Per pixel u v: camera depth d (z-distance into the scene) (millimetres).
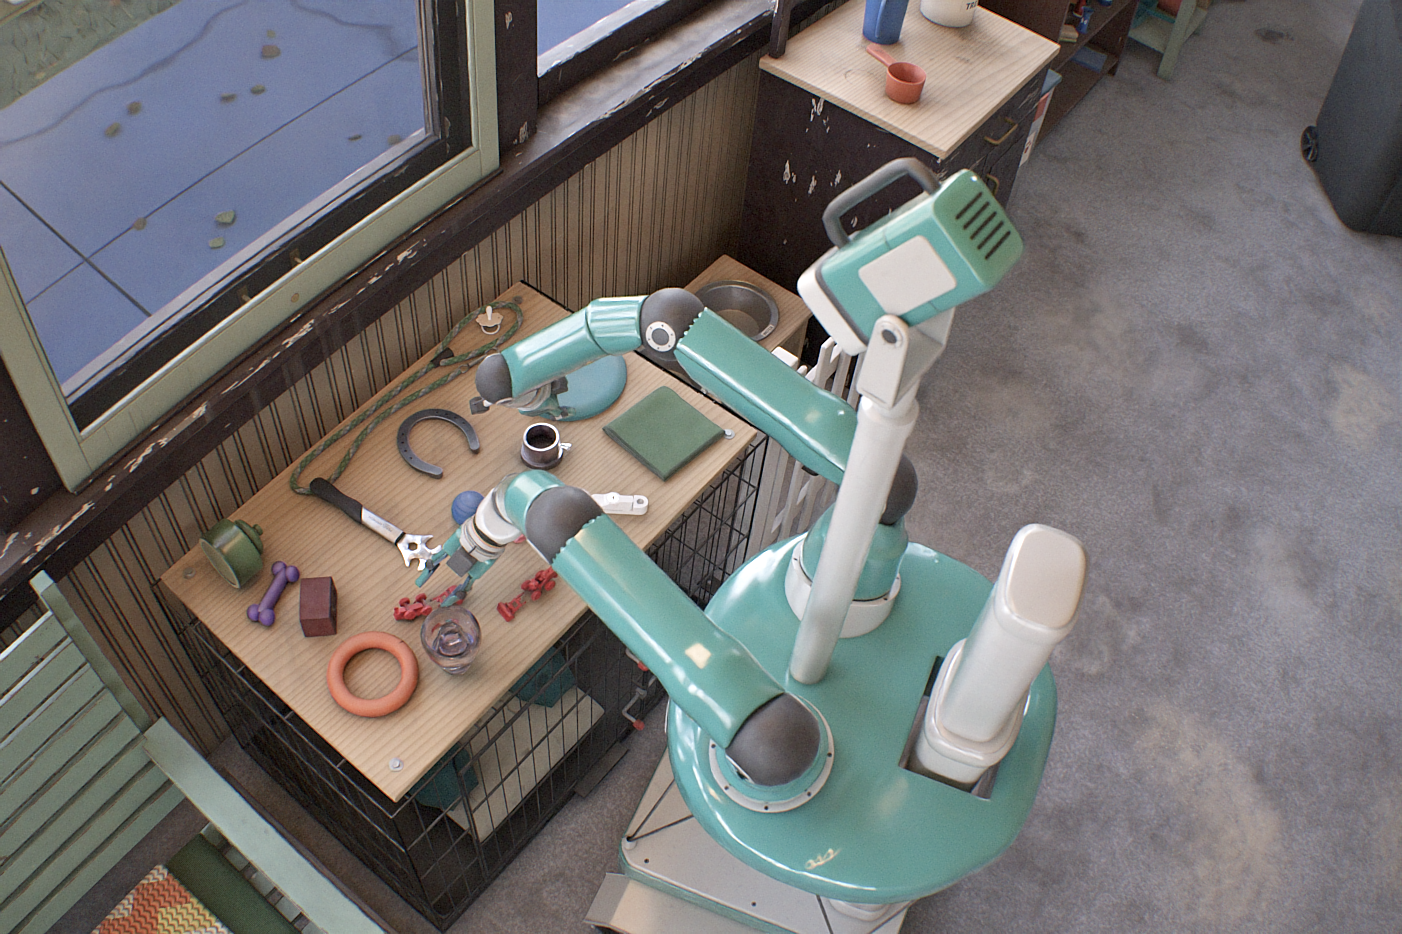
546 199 2290
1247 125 4020
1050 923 2199
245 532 1776
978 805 1465
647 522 1943
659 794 2111
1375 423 3119
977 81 2532
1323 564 2789
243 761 2304
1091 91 4021
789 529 2601
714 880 2015
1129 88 4068
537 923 2155
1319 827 2332
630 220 2611
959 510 2824
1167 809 2362
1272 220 3665
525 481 1427
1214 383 3156
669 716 1549
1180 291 3383
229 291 1755
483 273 2251
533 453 1966
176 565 1823
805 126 2572
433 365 2106
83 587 1738
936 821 1449
